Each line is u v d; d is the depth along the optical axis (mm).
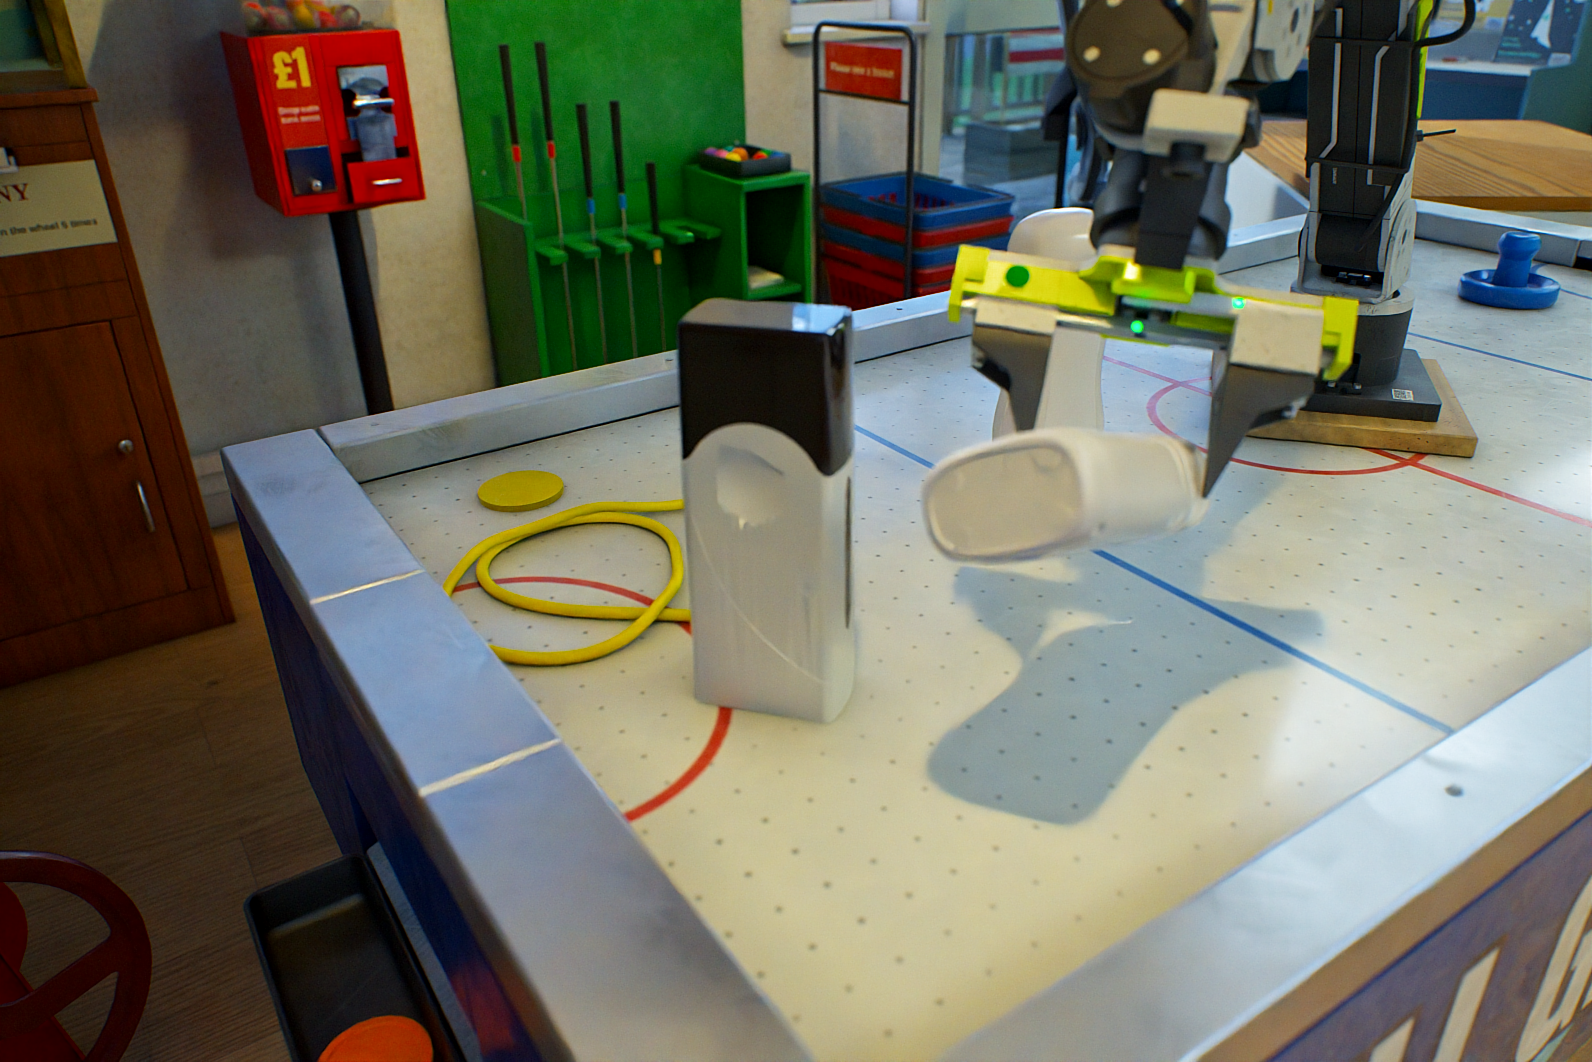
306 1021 669
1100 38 516
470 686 577
